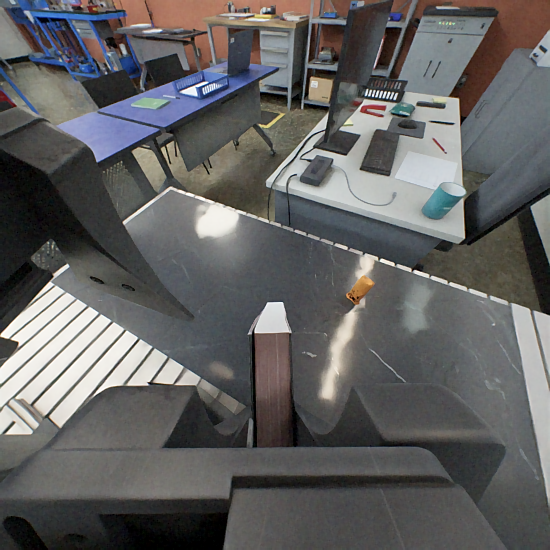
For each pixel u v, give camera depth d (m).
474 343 0.462
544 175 0.670
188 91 1.407
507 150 1.932
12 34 4.987
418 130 1.055
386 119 1.149
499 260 1.487
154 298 0.122
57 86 4.033
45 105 3.421
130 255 0.099
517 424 0.378
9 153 0.053
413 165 0.864
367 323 0.491
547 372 0.431
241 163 2.297
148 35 2.993
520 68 1.707
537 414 0.387
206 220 0.705
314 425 0.077
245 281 0.562
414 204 0.719
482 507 0.320
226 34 3.260
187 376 0.429
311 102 3.103
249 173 2.178
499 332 0.476
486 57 2.322
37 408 0.399
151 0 3.374
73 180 0.065
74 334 0.482
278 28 2.530
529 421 0.381
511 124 1.799
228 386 0.417
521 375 0.425
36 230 0.079
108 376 0.439
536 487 0.332
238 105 1.714
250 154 2.412
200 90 1.303
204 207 0.745
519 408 0.392
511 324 0.487
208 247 0.634
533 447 0.360
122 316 0.506
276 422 0.103
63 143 0.062
